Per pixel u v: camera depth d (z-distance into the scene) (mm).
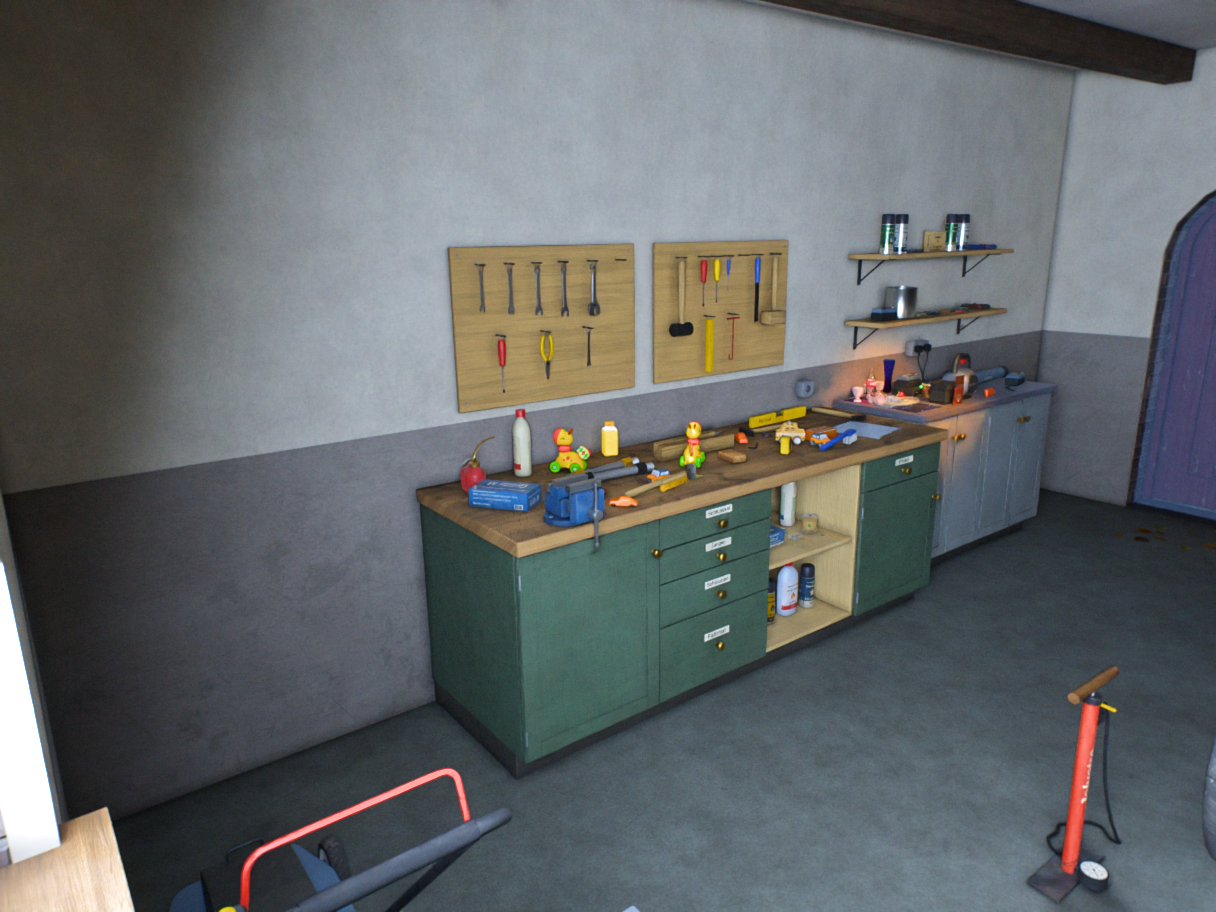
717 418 3940
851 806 2651
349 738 3048
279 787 2786
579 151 3198
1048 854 2446
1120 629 3798
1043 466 5832
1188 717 3119
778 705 3216
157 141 2361
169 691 2669
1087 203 5338
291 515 2793
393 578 3069
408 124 2779
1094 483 5582
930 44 4355
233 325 2572
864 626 3850
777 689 3328
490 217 3025
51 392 2325
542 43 3017
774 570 4062
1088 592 4185
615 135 3283
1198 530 5019
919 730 3047
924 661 3532
